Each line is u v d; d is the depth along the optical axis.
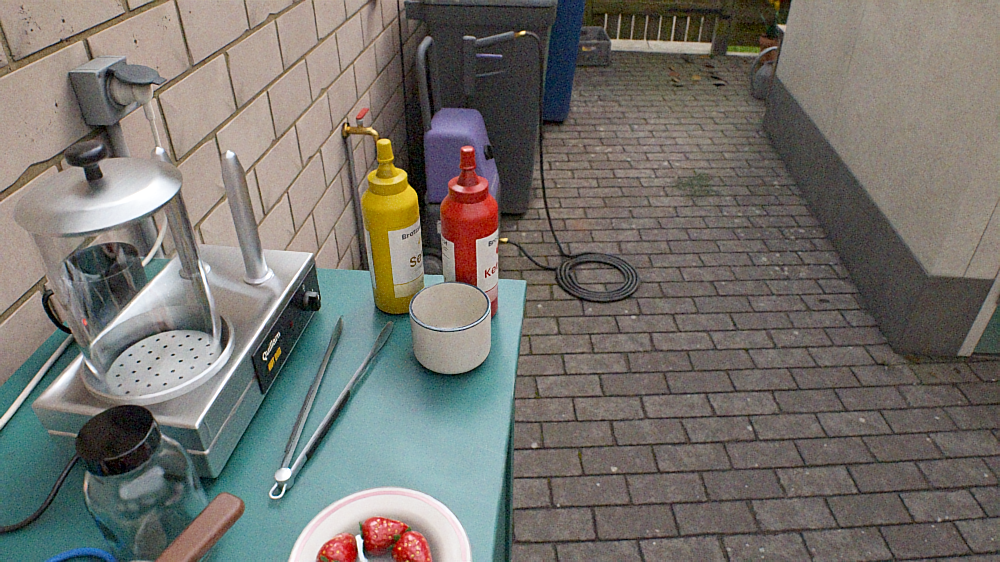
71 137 0.850
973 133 1.707
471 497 0.605
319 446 0.654
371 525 0.542
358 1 1.996
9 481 0.612
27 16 0.758
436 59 2.386
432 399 0.708
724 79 4.280
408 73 2.703
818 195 2.761
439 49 2.361
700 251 2.553
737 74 4.371
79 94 0.850
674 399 1.900
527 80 2.397
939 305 1.938
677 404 1.883
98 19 0.882
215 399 0.593
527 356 2.053
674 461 1.714
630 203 2.872
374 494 0.585
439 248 2.319
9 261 0.760
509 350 0.774
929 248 1.899
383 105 2.356
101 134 0.909
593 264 2.478
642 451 1.742
